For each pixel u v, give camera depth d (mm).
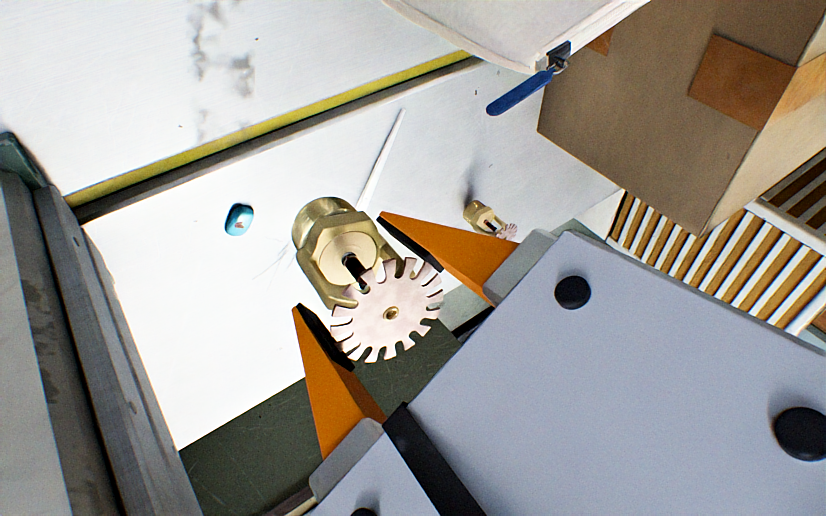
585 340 80
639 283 80
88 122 276
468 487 77
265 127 358
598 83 443
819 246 1062
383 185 450
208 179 343
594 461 69
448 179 500
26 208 242
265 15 297
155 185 329
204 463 871
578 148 498
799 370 61
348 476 91
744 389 63
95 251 296
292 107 347
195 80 297
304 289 474
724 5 329
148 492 162
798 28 300
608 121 453
